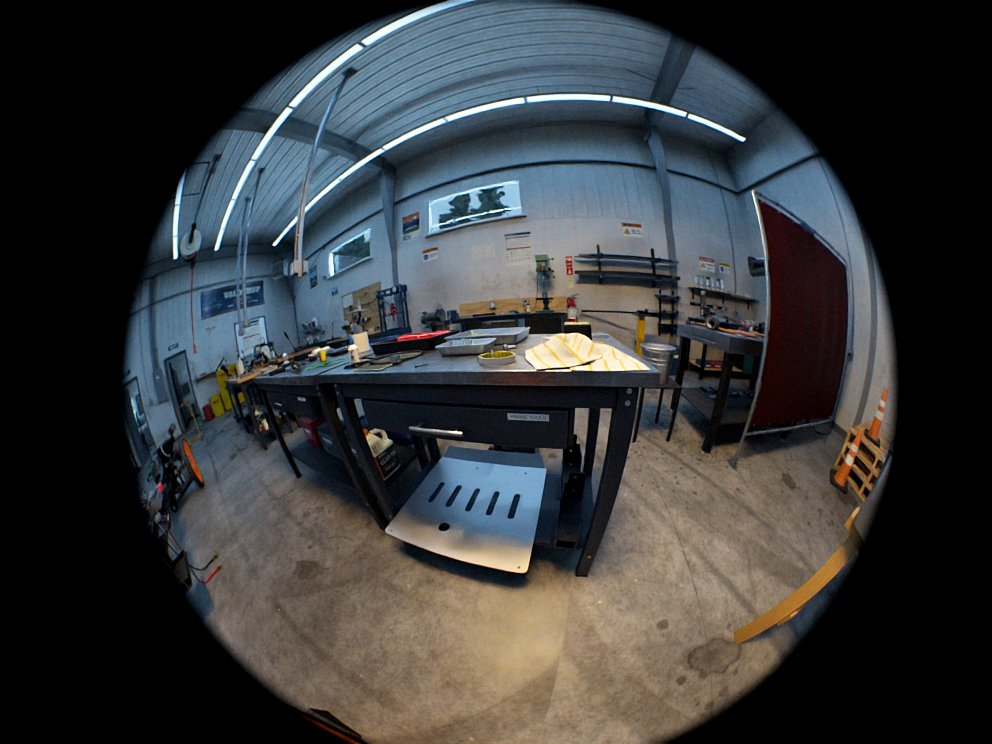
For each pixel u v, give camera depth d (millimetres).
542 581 679
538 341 735
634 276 2763
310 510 919
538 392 459
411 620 482
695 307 2741
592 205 2633
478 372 436
